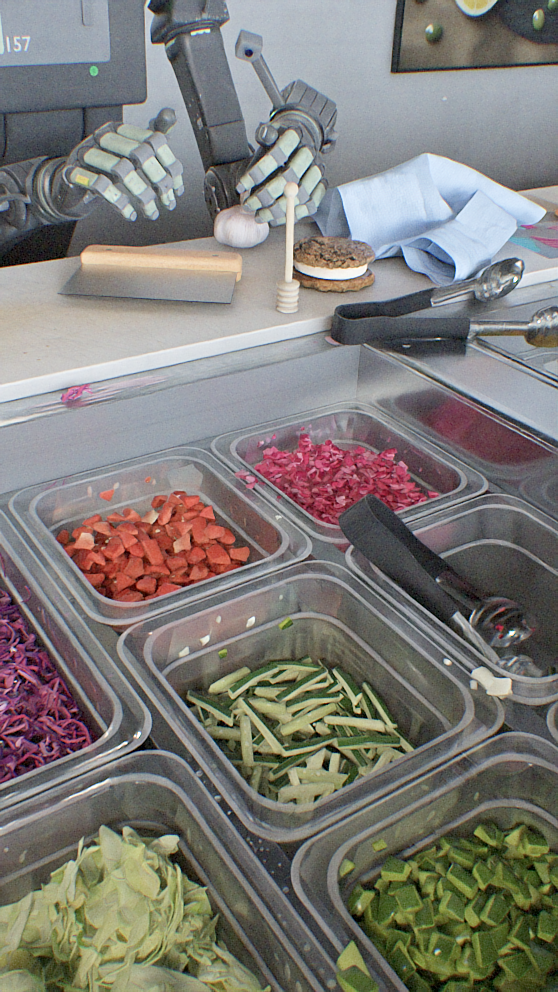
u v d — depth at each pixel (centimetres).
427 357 77.0
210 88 128.3
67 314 78.3
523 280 92.9
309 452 74.6
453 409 71.6
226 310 80.6
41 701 52.6
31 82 118.8
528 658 66.4
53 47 118.3
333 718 53.8
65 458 67.9
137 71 126.5
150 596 60.5
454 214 92.2
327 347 78.0
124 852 42.1
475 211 91.4
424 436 75.5
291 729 54.6
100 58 122.5
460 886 40.3
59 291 79.6
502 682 50.0
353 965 36.2
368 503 59.5
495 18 277.2
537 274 93.7
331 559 60.8
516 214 98.2
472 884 40.3
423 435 75.6
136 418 69.8
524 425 66.3
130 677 50.5
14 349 71.5
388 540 57.9
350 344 78.4
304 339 79.3
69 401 67.4
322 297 84.4
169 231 251.1
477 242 88.8
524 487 67.4
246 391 74.7
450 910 39.4
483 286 89.2
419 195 90.7
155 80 229.4
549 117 312.1
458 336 80.3
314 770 50.1
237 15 233.6
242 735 51.7
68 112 127.7
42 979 40.4
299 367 76.7
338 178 274.6
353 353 79.5
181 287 81.7
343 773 51.2
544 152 318.6
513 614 67.5
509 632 68.3
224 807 43.3
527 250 99.6
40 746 49.3
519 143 309.9
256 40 97.7
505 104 298.3
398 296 85.4
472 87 287.3
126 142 79.2
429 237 86.7
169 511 67.4
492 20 276.9
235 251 95.3
